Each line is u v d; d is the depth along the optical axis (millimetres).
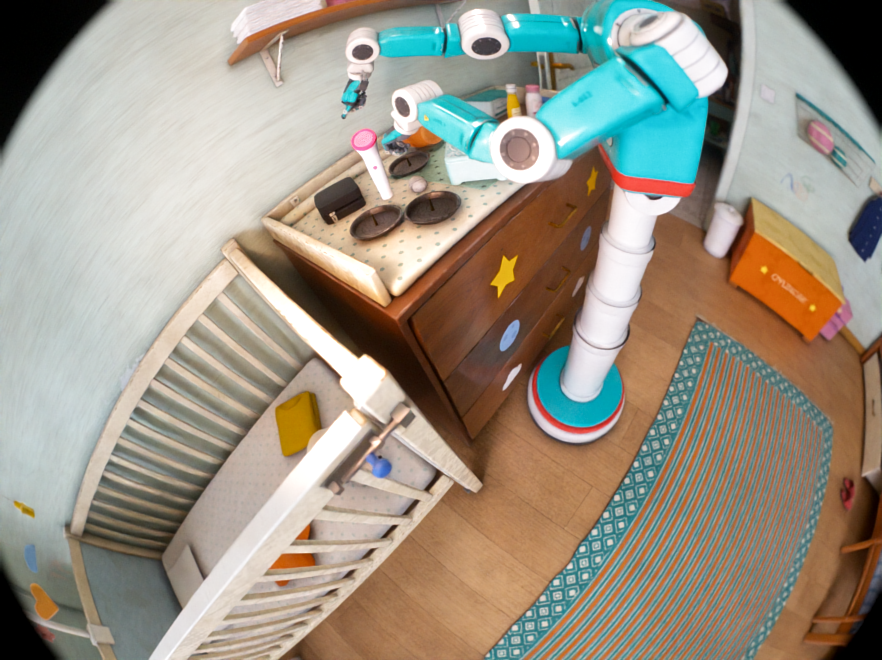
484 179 571
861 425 513
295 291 853
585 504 981
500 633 797
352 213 611
